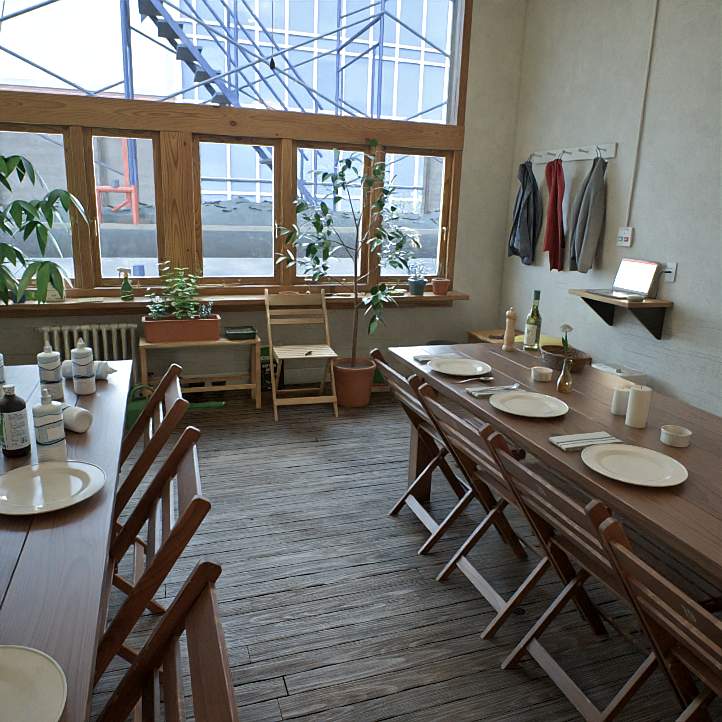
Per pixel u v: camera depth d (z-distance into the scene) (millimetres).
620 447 1724
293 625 2072
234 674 1845
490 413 2035
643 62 3576
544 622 1908
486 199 4966
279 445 3604
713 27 3109
